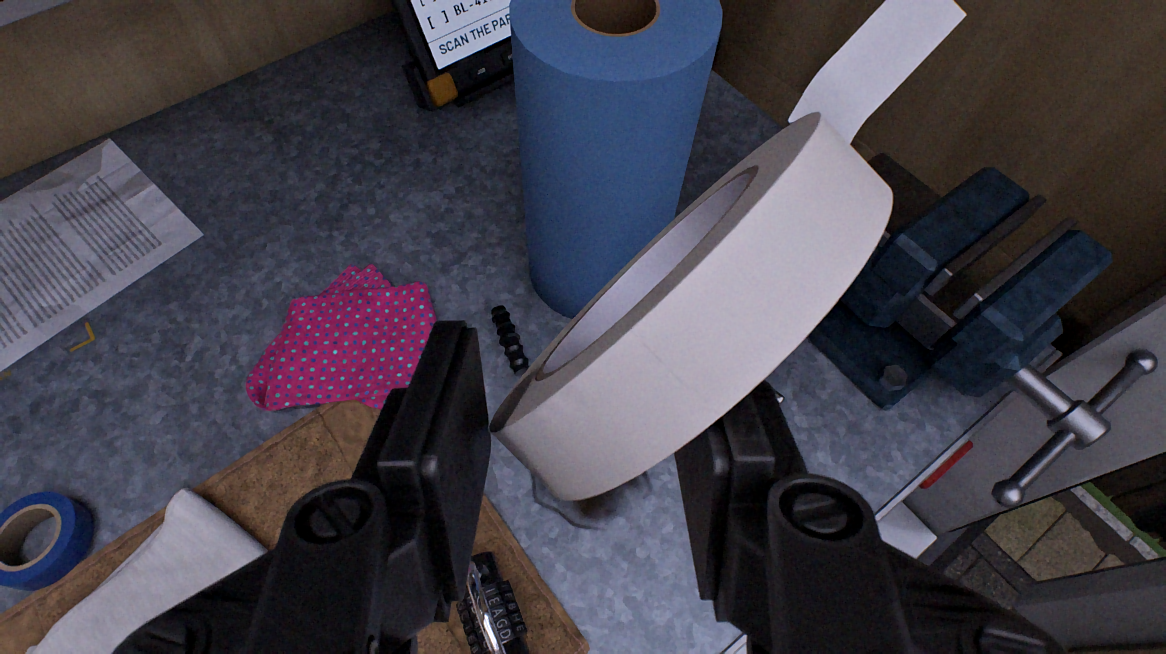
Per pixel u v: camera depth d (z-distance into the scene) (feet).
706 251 0.285
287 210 1.903
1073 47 1.582
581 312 0.523
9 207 1.906
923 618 0.226
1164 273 1.680
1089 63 1.572
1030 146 1.790
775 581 0.221
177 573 1.374
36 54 1.782
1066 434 1.393
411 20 1.908
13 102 1.832
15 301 1.748
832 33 2.121
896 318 1.588
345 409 1.585
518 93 1.192
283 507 1.469
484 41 2.041
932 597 0.233
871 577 0.221
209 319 1.724
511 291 1.766
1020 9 1.633
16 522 1.416
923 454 1.543
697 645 1.344
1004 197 1.391
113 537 1.450
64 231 1.863
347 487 0.272
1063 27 1.577
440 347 0.350
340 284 1.739
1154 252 1.673
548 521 1.467
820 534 0.242
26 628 1.349
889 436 1.565
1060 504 4.488
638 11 1.169
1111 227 1.727
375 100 2.127
